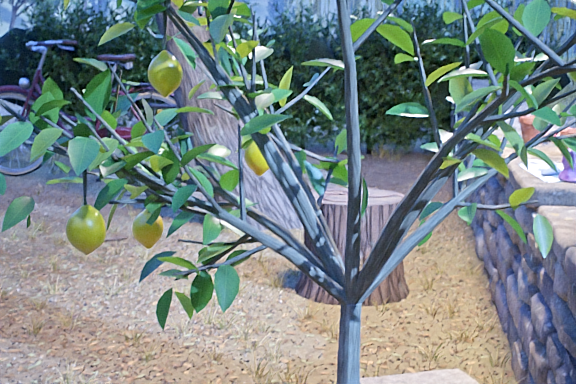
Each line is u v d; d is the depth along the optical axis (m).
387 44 9.168
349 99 1.479
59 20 9.469
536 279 3.361
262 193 6.104
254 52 1.691
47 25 9.391
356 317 1.730
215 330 4.187
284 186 1.717
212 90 5.947
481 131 1.552
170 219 6.408
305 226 1.724
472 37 1.376
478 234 5.608
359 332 1.742
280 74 9.063
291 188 1.717
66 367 3.632
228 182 1.743
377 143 9.633
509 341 4.039
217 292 1.577
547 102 1.413
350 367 1.745
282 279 5.009
